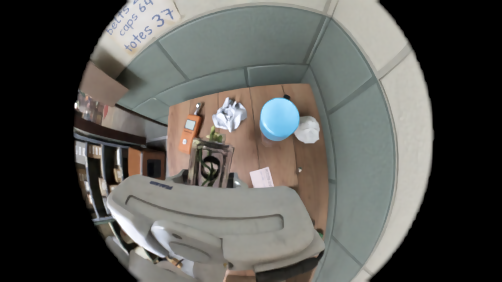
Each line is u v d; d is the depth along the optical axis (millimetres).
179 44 200
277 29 213
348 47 145
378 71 92
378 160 127
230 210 77
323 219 304
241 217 72
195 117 356
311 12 141
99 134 365
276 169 345
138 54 148
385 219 61
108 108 1682
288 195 98
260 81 460
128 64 150
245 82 456
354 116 198
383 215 73
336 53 195
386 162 103
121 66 131
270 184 337
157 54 193
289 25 196
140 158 798
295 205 84
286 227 63
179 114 391
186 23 147
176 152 368
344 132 245
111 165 713
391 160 89
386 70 70
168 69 272
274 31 220
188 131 349
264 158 352
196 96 488
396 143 79
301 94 381
